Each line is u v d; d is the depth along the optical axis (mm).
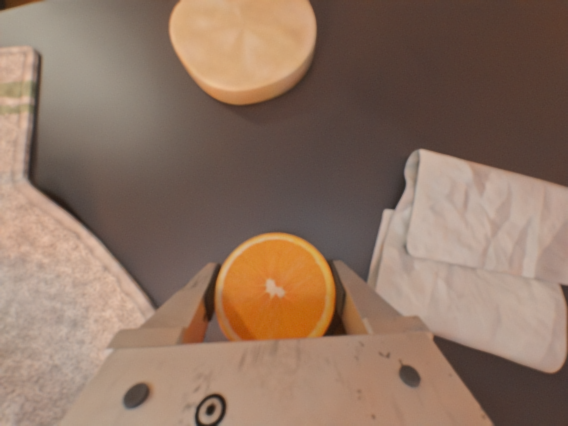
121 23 210
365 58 209
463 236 170
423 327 97
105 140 192
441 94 204
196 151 192
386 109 201
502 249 169
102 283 170
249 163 191
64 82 200
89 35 207
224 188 187
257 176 189
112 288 169
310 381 65
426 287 161
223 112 198
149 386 62
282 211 185
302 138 195
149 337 88
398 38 213
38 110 195
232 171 190
